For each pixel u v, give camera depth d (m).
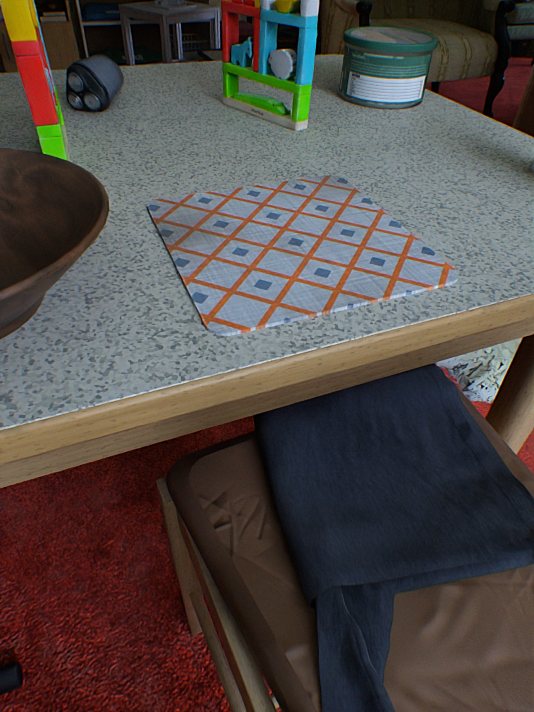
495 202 0.479
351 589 0.457
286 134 0.602
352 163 0.541
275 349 0.310
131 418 0.284
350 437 0.586
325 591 0.445
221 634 0.495
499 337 0.493
